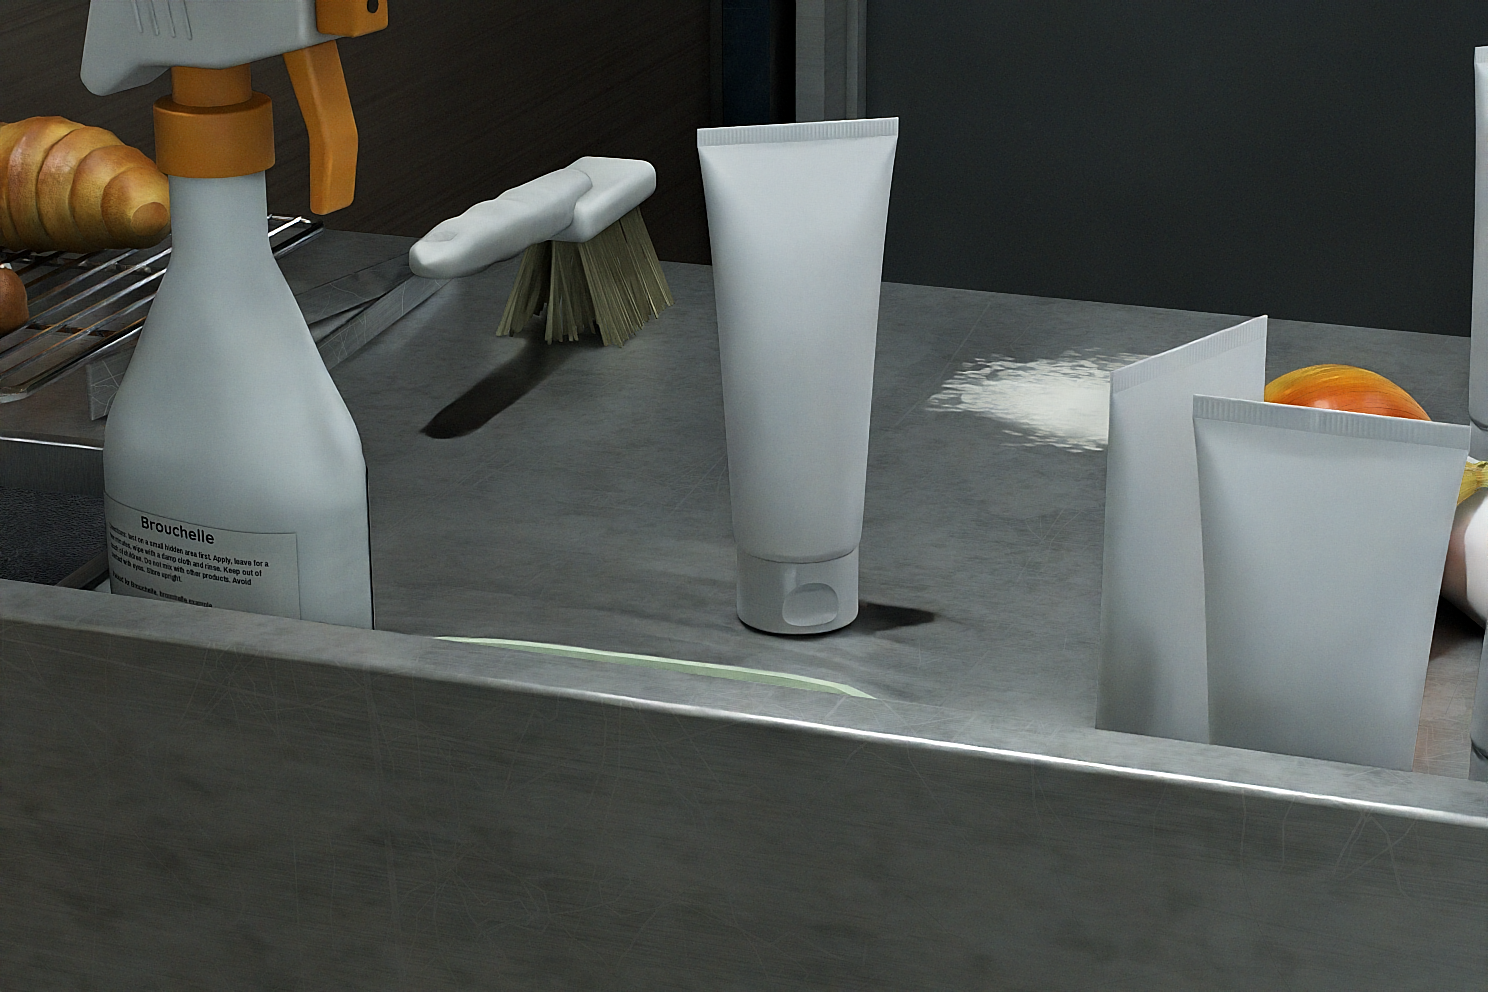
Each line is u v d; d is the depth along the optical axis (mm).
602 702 699
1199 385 777
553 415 1229
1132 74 3124
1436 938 650
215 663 730
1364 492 724
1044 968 683
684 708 693
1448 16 3004
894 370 1280
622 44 2946
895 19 3187
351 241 1463
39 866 765
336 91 893
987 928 684
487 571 1076
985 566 1078
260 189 921
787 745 687
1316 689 734
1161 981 674
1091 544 1097
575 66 2848
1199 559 777
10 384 1267
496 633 1025
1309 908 658
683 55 3095
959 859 681
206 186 911
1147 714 784
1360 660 729
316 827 735
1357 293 3117
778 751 688
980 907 683
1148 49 3110
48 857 764
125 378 945
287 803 735
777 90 3179
